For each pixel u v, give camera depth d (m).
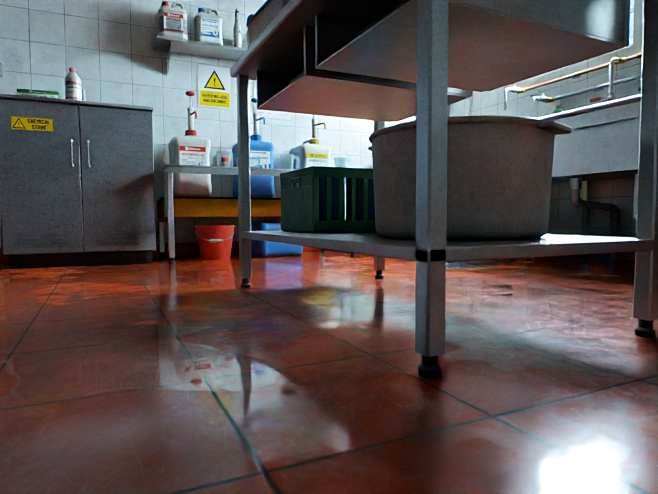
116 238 2.818
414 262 2.908
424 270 0.804
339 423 0.638
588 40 1.095
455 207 1.007
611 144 2.451
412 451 0.560
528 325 1.208
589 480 0.495
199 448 0.571
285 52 1.574
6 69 2.940
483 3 0.937
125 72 3.231
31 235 2.630
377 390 0.760
